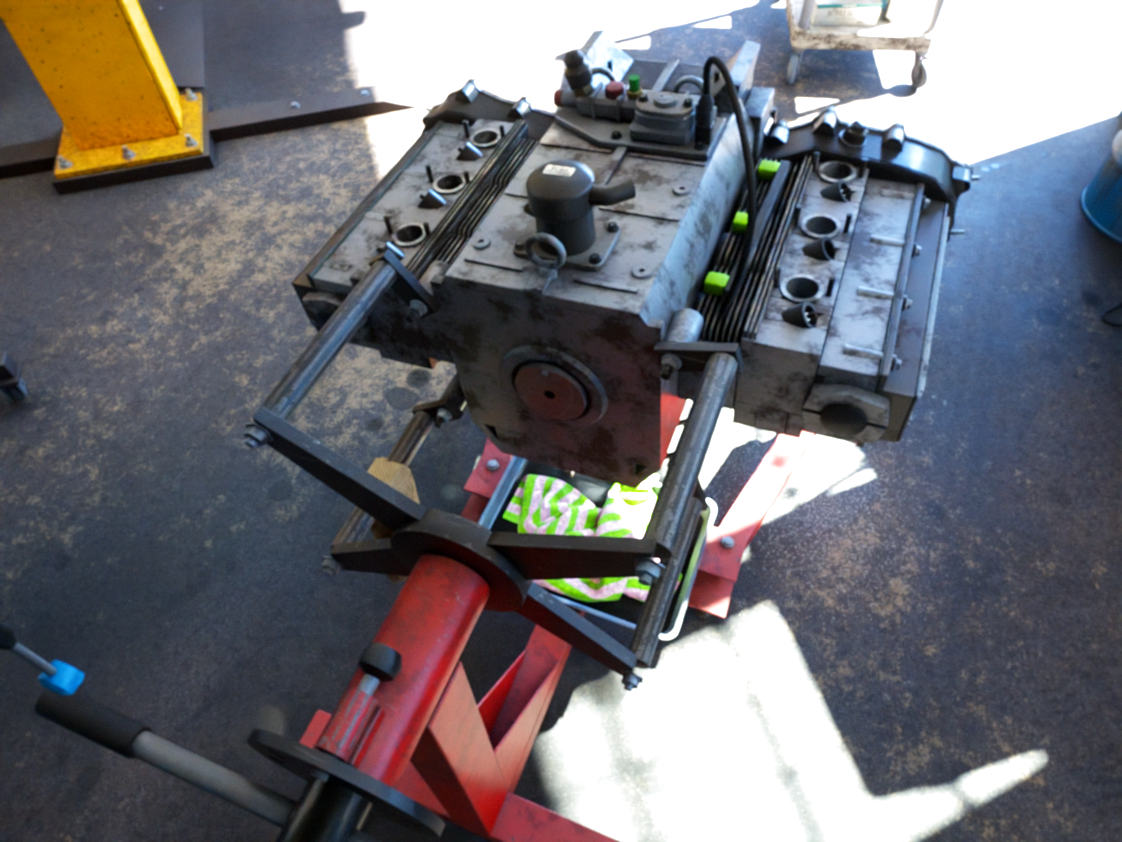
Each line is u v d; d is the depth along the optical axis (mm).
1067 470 1814
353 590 1660
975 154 2575
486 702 1203
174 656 1578
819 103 2777
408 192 1099
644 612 876
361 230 1053
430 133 1186
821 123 1033
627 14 3206
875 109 2747
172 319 2167
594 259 807
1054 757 1433
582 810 1393
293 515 1776
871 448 1862
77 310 2196
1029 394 1954
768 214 948
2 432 1935
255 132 2703
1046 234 2324
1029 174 2504
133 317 2175
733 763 1436
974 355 2036
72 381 2034
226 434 1920
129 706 1519
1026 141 2614
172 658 1576
